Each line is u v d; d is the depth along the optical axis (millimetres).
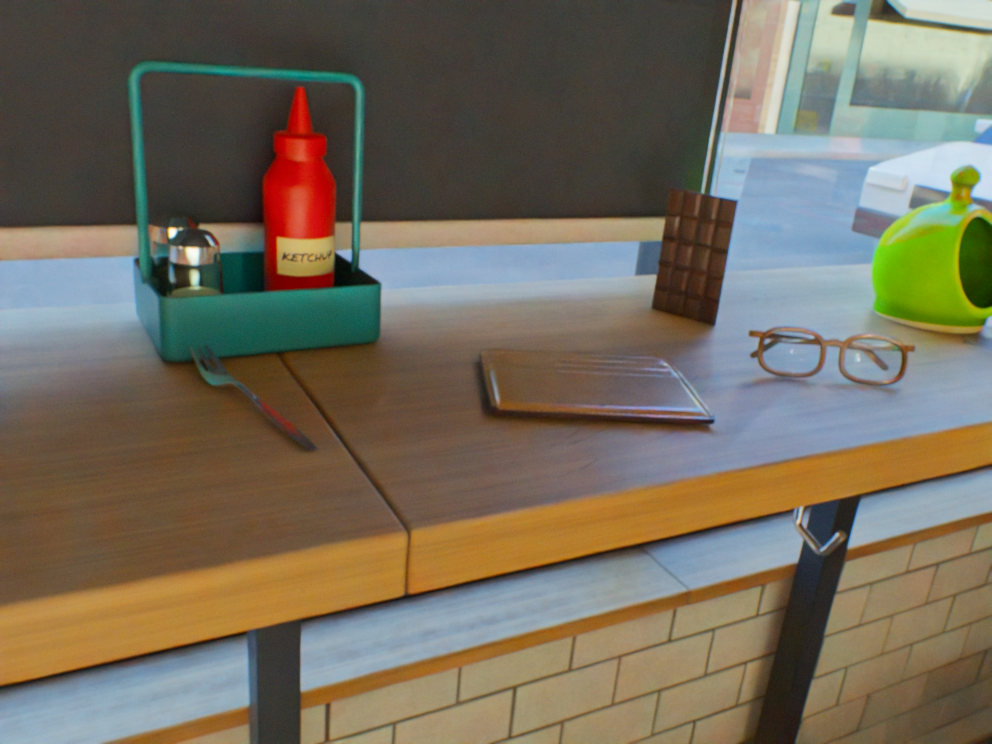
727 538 1190
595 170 894
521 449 539
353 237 719
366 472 498
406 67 766
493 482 495
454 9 767
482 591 1028
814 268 1104
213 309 620
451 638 943
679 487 518
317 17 718
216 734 846
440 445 535
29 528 413
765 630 1207
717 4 914
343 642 922
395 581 445
